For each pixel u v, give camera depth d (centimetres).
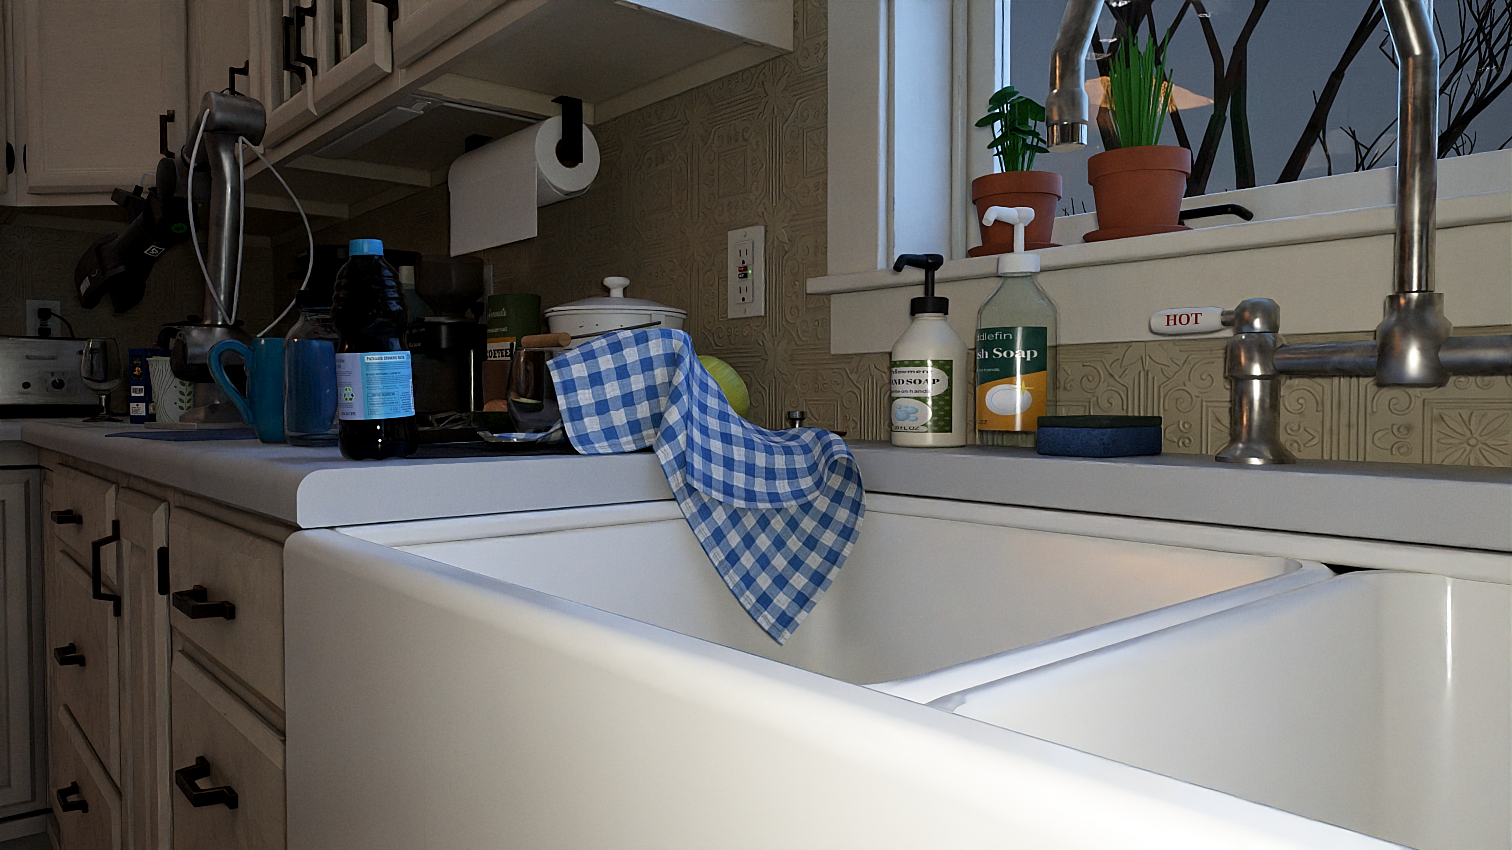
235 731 84.8
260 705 83.9
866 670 91.3
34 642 199.4
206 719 92.4
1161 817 21.3
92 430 144.7
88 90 216.3
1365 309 74.3
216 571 88.6
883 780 26.4
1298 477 64.1
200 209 240.6
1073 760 24.2
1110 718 38.3
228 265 150.0
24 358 228.8
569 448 91.9
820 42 118.3
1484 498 56.7
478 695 44.4
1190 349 85.6
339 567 57.7
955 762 25.1
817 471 93.0
